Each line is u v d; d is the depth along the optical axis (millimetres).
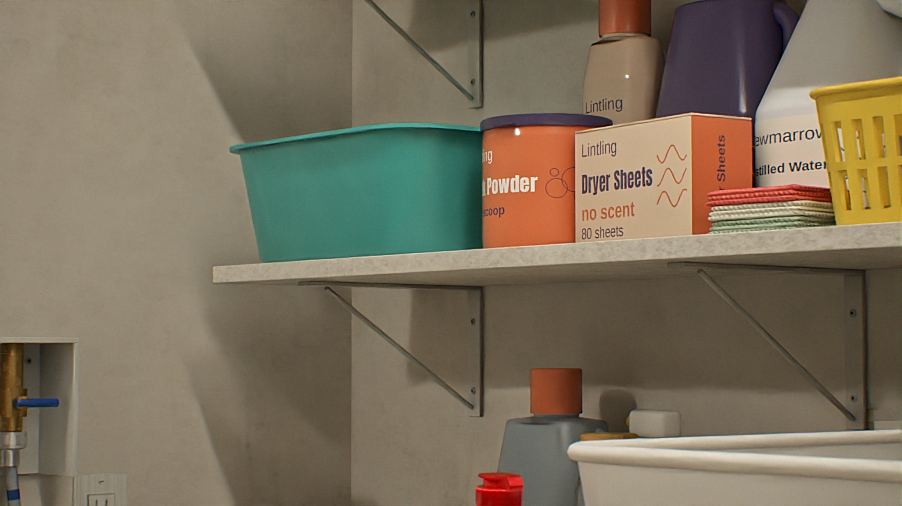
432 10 2367
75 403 2114
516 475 1267
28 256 2180
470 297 2281
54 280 2199
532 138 1859
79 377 2214
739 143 1726
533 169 1857
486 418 2261
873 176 1515
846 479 1064
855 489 1059
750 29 1851
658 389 2053
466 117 2310
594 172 1812
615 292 2107
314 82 2447
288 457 2395
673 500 1171
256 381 2370
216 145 2348
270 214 2120
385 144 1959
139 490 2258
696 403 2011
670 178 1718
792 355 1915
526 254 1787
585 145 1825
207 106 2342
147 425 2268
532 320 2207
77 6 2235
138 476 2258
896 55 1718
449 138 1965
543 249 1770
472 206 1993
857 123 1604
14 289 2167
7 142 2170
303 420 2412
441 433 2323
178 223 2308
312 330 2427
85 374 2219
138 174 2276
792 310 1918
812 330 1897
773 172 1734
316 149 2044
